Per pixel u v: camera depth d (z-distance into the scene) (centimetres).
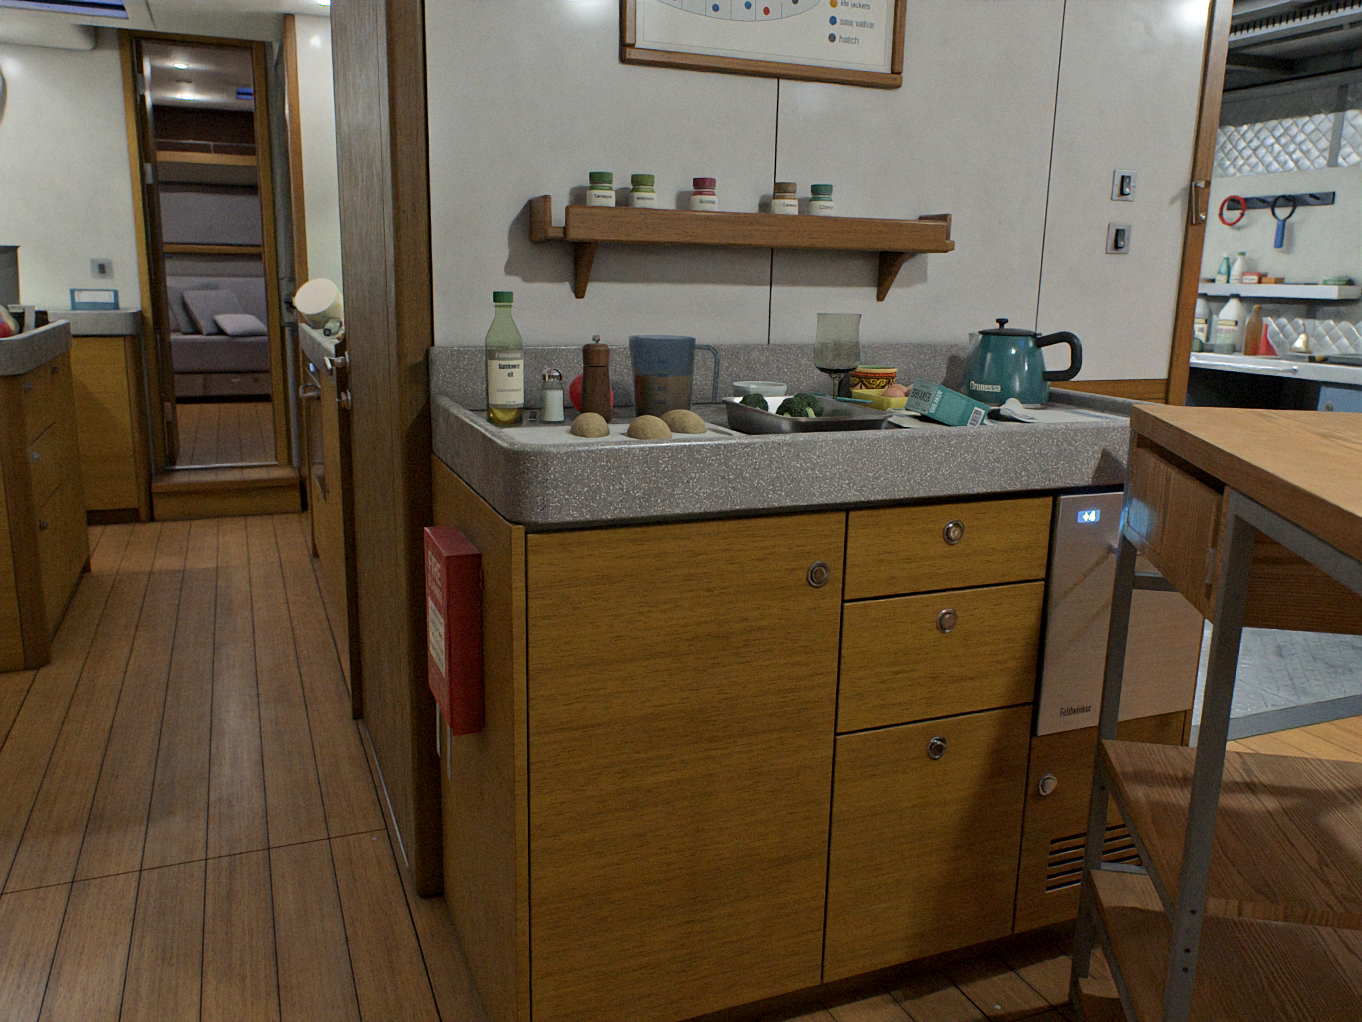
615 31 182.4
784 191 192.4
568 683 140.0
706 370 199.7
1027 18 212.1
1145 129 228.4
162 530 475.7
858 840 163.8
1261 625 115.3
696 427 156.2
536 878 144.1
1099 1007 165.6
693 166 192.4
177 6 385.4
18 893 201.0
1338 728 287.8
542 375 170.6
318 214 409.5
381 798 239.6
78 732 270.1
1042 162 220.3
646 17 183.0
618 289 191.8
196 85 666.5
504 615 139.2
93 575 405.5
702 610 145.3
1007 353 200.4
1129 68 223.7
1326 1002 138.5
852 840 163.3
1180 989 122.9
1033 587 166.7
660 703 145.8
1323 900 122.1
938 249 201.0
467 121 176.3
